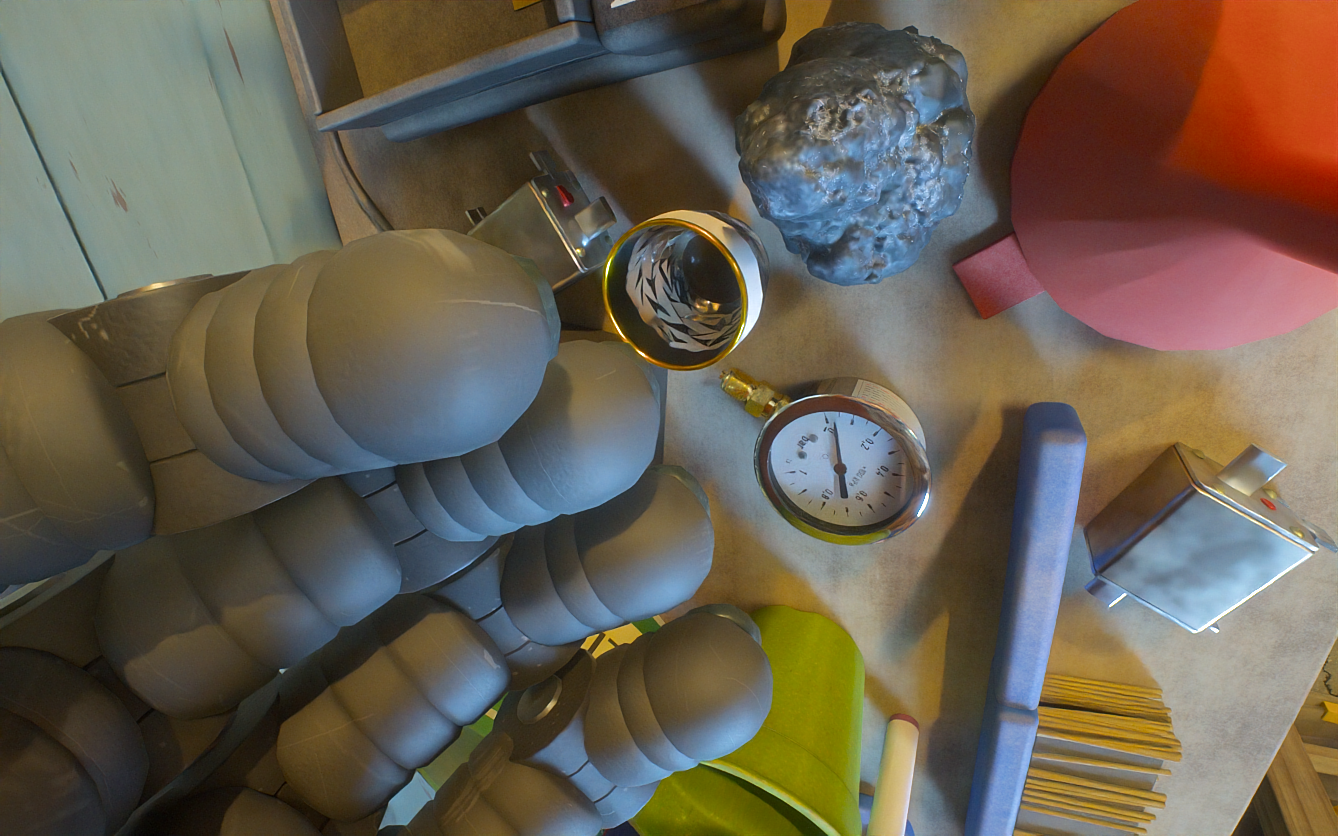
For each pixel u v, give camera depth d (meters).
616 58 0.208
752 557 0.308
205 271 0.300
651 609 0.053
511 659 0.057
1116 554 0.195
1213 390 0.185
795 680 0.258
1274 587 0.200
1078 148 0.155
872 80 0.141
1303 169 0.101
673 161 0.238
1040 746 0.236
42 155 0.238
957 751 0.303
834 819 0.207
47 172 0.241
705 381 0.276
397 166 0.304
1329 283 0.139
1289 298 0.142
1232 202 0.119
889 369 0.234
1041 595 0.207
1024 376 0.212
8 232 0.225
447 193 0.297
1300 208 0.096
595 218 0.246
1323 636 0.198
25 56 0.229
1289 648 0.205
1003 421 0.222
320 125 0.240
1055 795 0.243
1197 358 0.183
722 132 0.224
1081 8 0.160
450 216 0.302
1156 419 0.197
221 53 0.300
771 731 0.229
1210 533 0.177
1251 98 0.121
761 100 0.154
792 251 0.204
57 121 0.241
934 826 0.337
